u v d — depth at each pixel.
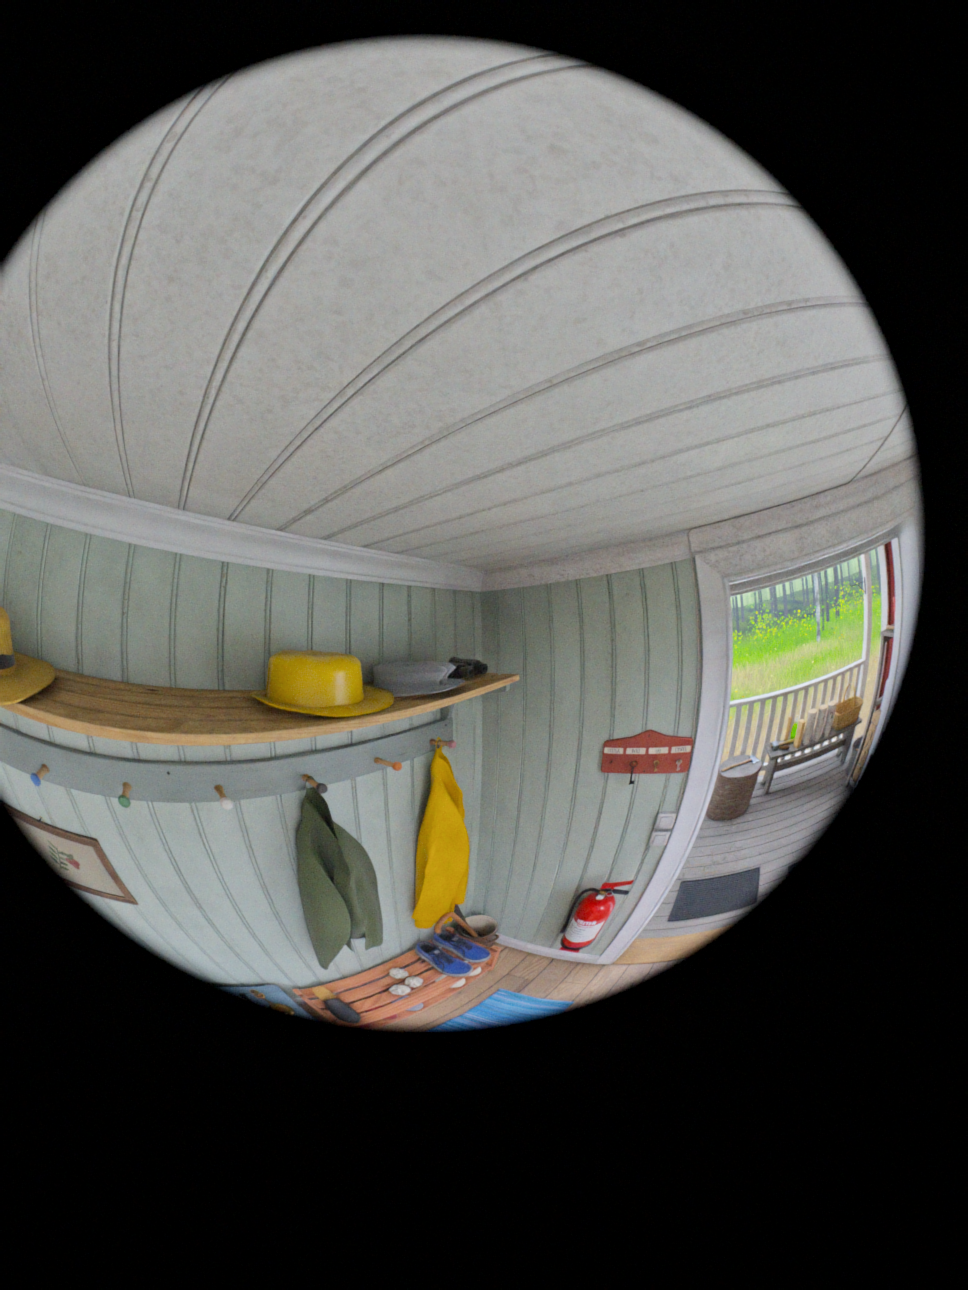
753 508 0.480
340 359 0.204
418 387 0.240
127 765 0.280
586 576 0.917
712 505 0.480
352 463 0.364
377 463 0.366
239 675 0.546
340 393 0.247
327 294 0.147
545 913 0.509
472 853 0.848
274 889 0.351
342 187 0.080
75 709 0.169
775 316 0.079
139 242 0.063
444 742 0.805
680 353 0.164
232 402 0.234
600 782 0.685
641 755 0.619
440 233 0.111
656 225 0.073
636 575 0.804
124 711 0.244
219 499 0.446
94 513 0.365
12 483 0.195
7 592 0.178
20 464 0.193
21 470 0.204
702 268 0.085
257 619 0.609
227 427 0.269
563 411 0.264
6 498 0.187
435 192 0.086
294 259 0.118
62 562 0.307
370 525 0.602
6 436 0.122
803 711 0.796
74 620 0.307
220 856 0.323
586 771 0.734
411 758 0.774
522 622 1.059
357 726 0.439
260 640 0.602
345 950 0.300
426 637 0.959
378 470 0.385
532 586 1.059
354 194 0.084
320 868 0.386
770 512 0.469
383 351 0.201
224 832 0.368
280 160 0.054
